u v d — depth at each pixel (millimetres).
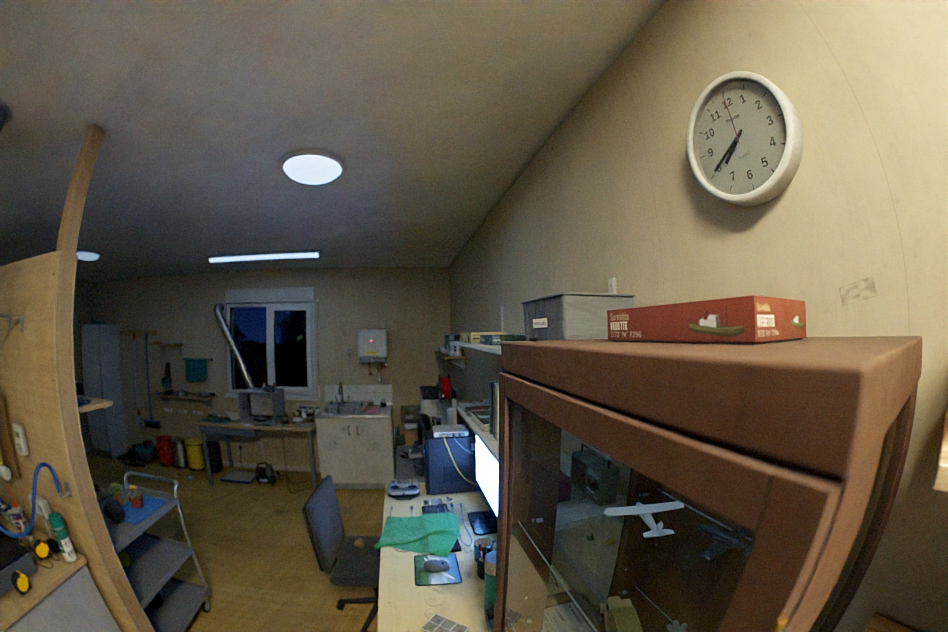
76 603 363
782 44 251
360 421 3311
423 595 977
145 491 1223
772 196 371
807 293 335
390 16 599
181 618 936
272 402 3159
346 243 2791
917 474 114
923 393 131
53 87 325
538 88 907
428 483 1829
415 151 1338
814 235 311
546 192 1298
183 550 1208
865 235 221
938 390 107
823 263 301
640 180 730
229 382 3563
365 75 825
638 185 741
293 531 2348
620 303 735
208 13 430
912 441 135
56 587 312
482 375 2446
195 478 2948
